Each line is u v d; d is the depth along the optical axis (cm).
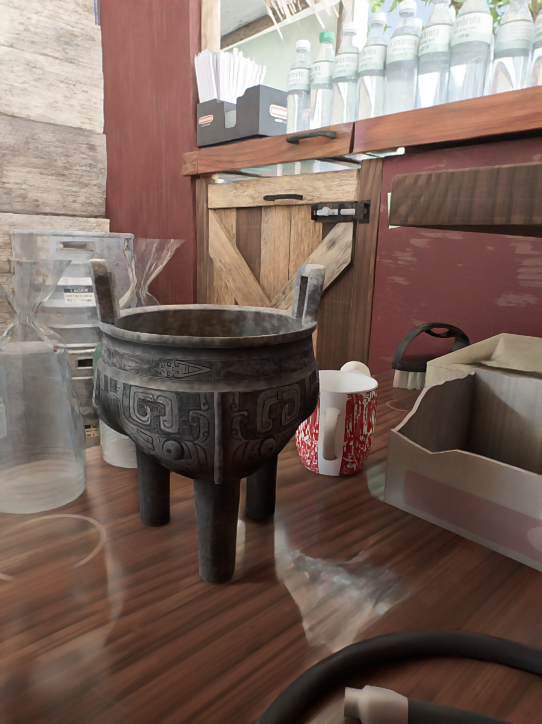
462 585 34.7
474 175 42.2
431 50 89.5
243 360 29.6
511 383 52.2
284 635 29.7
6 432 171.0
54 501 43.9
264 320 42.0
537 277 84.2
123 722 24.1
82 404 161.3
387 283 106.2
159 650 28.4
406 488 43.8
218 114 135.0
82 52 178.7
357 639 29.6
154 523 40.4
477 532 39.6
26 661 27.3
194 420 28.8
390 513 43.7
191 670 27.1
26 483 46.9
